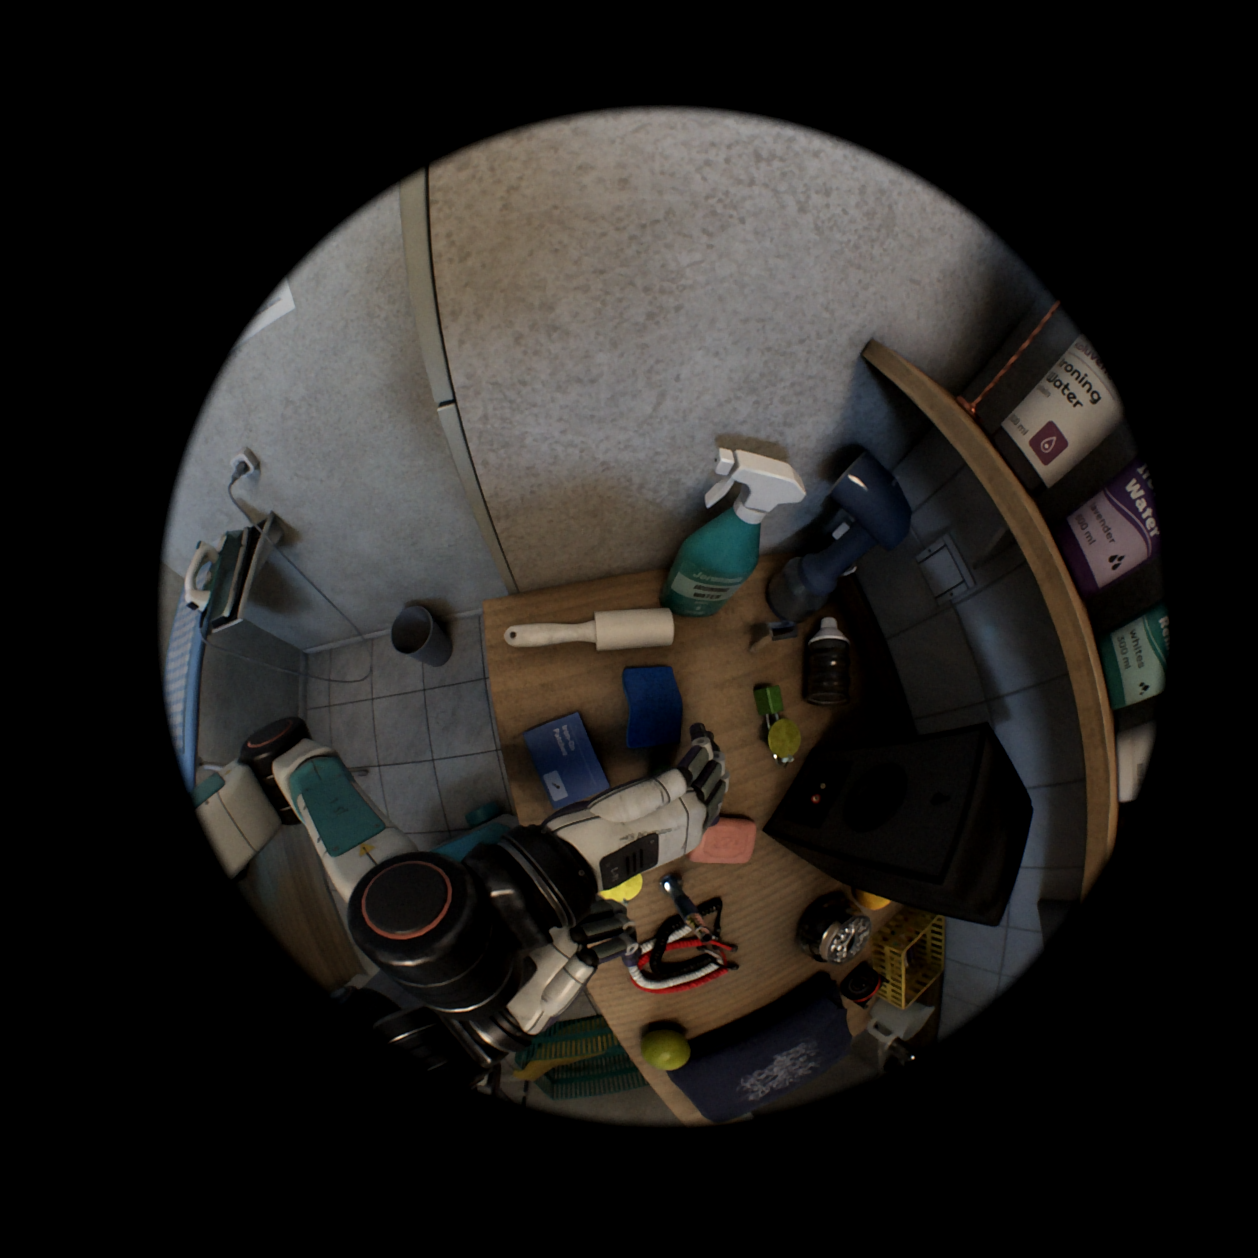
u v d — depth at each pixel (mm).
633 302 138
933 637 374
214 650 356
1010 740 243
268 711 609
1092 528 84
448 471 607
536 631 381
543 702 384
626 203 73
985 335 138
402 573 850
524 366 160
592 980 235
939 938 241
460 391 156
